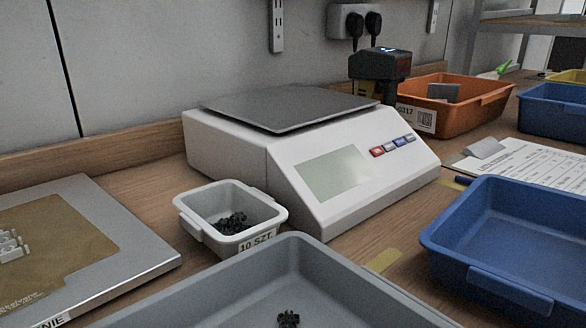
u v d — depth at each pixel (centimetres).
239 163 50.1
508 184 46.1
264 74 77.7
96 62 56.1
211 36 67.2
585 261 39.2
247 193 44.8
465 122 74.4
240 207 46.3
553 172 58.9
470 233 43.6
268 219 42.3
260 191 44.8
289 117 51.1
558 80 86.7
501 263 38.9
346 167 48.0
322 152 47.9
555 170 59.6
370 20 86.2
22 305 31.9
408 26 106.5
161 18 60.5
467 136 75.1
